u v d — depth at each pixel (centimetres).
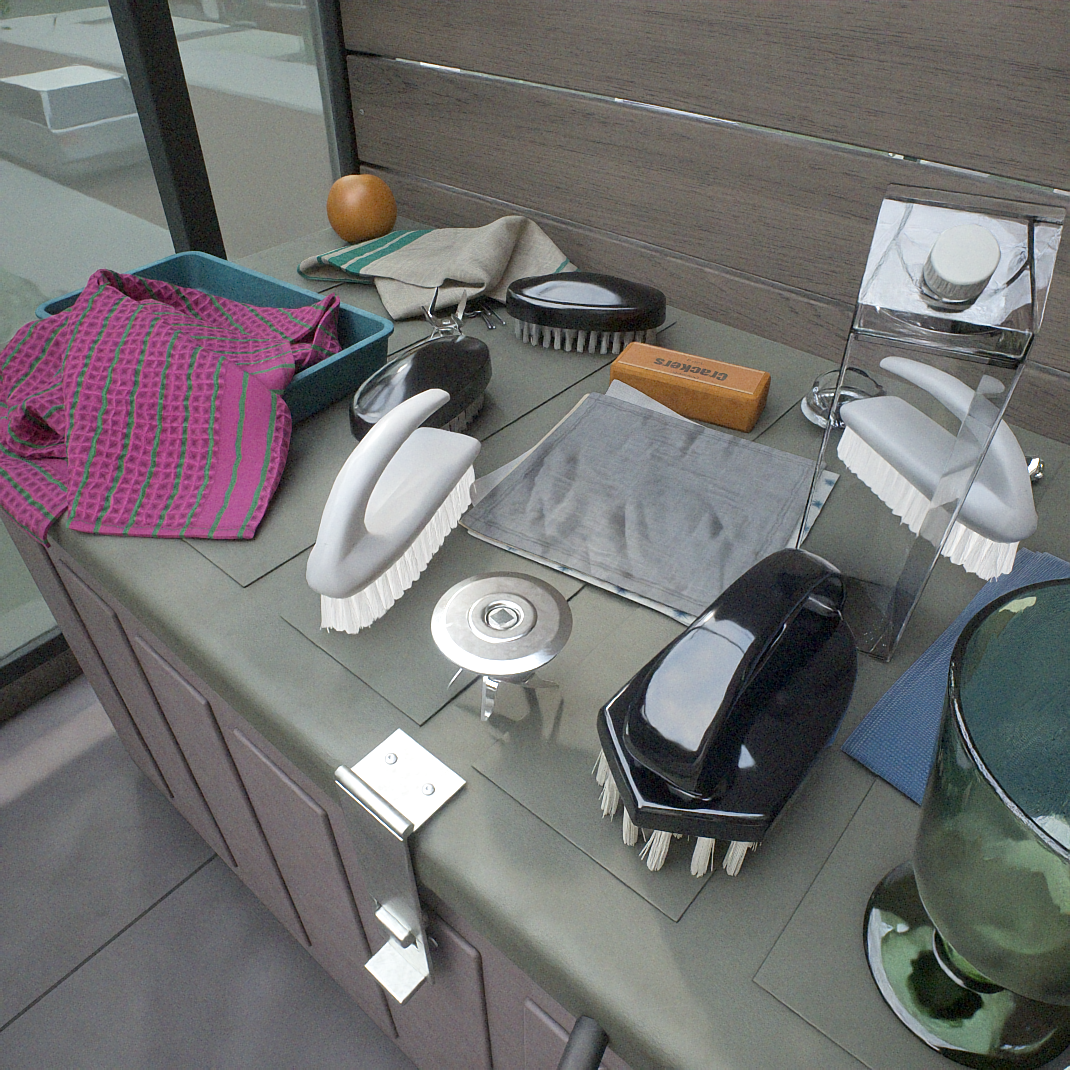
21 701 103.9
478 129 86.2
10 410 55.2
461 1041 51.5
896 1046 27.6
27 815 92.8
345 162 102.2
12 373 57.0
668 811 29.7
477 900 32.6
